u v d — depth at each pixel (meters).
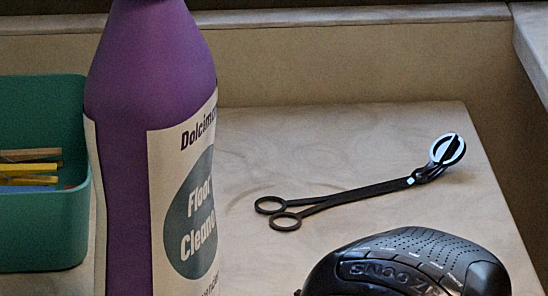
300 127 1.287
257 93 1.322
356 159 1.238
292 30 1.297
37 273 1.089
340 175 1.215
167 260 0.937
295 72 1.316
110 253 0.944
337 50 1.309
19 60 1.290
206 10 1.312
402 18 1.300
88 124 0.905
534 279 1.084
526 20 1.295
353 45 1.308
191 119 0.905
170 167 0.907
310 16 1.301
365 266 0.975
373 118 1.302
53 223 1.064
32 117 1.227
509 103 1.346
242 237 1.133
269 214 1.158
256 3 1.315
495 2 1.329
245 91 1.321
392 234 1.009
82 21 1.291
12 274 1.088
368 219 1.156
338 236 1.134
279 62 1.310
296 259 1.106
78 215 1.068
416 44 1.312
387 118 1.302
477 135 1.276
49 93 1.220
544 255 1.425
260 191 1.192
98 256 0.952
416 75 1.326
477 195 1.188
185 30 0.901
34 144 1.236
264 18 1.298
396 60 1.318
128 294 0.949
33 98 1.221
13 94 1.218
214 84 0.937
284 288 1.073
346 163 1.232
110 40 0.891
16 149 1.236
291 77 1.318
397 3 1.325
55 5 1.302
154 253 0.934
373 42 1.308
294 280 1.082
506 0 1.332
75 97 1.222
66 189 1.158
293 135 1.274
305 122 1.295
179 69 0.893
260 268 1.096
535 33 1.271
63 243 1.075
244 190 1.194
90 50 1.291
